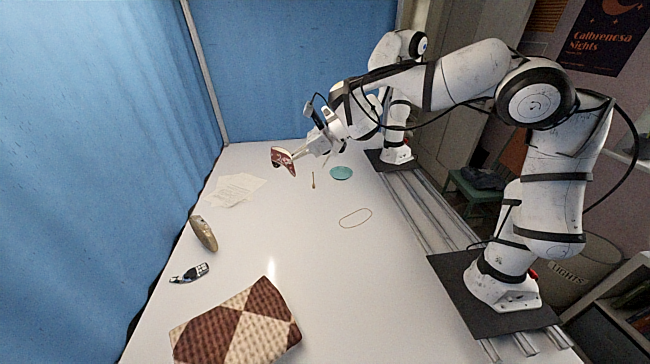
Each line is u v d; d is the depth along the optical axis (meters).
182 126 1.177
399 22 1.470
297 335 0.639
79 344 0.558
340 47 1.531
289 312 0.688
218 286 0.831
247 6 1.337
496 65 0.438
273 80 1.585
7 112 0.469
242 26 1.392
